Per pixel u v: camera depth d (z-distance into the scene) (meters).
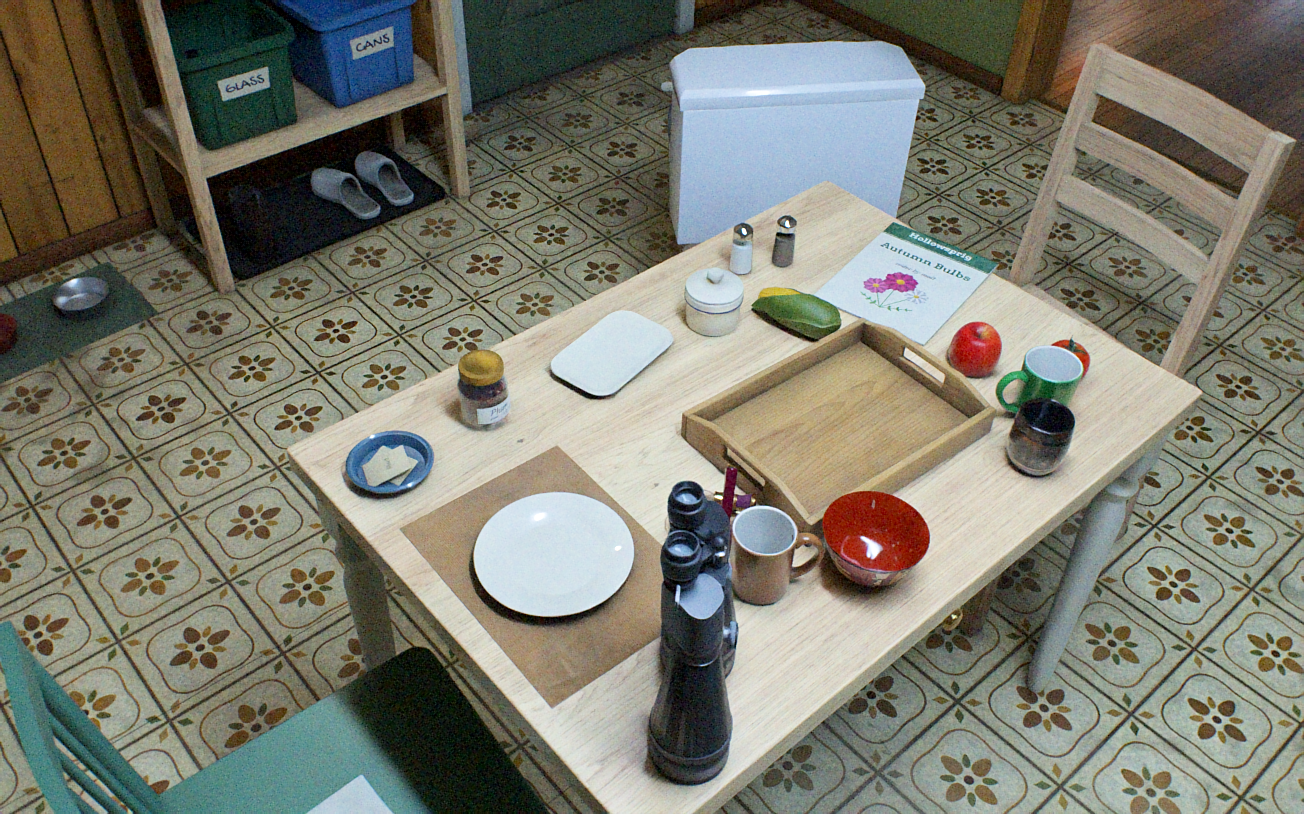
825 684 1.357
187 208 3.330
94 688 2.195
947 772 2.120
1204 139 2.043
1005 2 3.846
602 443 1.639
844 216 2.079
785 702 1.338
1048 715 2.214
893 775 2.112
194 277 3.134
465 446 1.627
